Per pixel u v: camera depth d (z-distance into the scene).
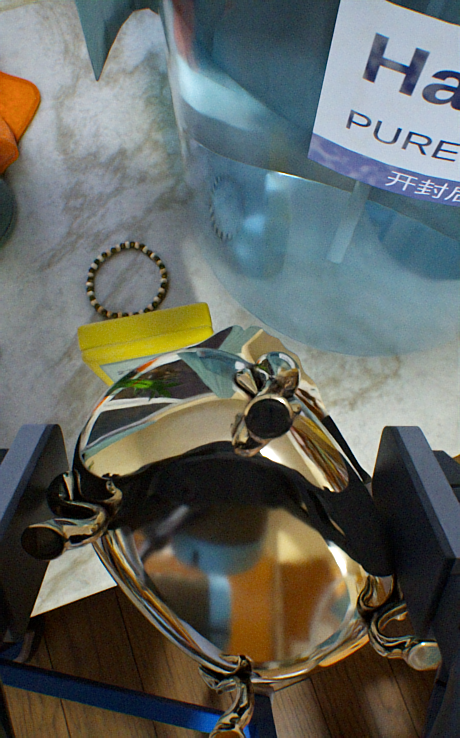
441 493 0.093
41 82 0.442
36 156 0.423
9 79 0.438
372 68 0.142
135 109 0.436
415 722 0.810
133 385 0.095
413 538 0.095
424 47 0.130
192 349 0.099
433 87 0.140
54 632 0.837
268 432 0.079
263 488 0.092
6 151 0.411
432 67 0.135
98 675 0.822
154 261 0.401
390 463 0.109
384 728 0.808
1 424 0.368
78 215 0.410
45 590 0.341
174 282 0.397
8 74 0.439
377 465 0.118
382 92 0.148
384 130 0.160
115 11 0.403
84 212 0.411
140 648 0.832
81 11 0.351
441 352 0.386
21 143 0.426
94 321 0.388
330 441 0.096
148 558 0.097
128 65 0.447
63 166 0.421
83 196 0.415
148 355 0.305
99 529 0.088
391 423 0.372
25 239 0.405
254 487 0.092
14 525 0.087
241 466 0.090
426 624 0.090
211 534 0.095
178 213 0.412
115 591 0.854
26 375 0.377
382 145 0.166
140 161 0.423
